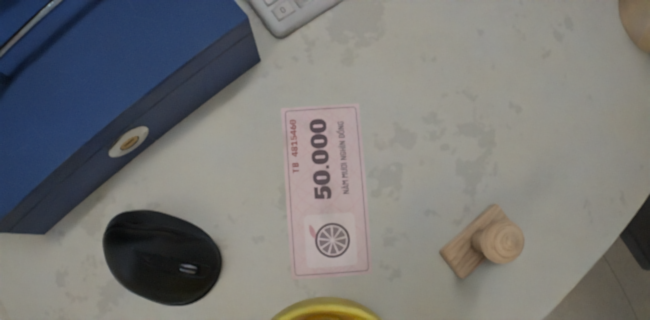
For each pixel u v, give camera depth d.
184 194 0.380
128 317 0.363
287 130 0.388
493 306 0.363
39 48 0.312
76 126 0.301
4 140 0.300
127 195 0.380
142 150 0.383
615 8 0.410
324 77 0.396
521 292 0.365
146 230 0.349
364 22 0.405
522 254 0.370
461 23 0.405
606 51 0.401
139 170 0.384
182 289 0.348
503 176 0.381
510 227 0.303
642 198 0.376
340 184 0.380
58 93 0.306
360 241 0.372
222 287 0.368
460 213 0.377
